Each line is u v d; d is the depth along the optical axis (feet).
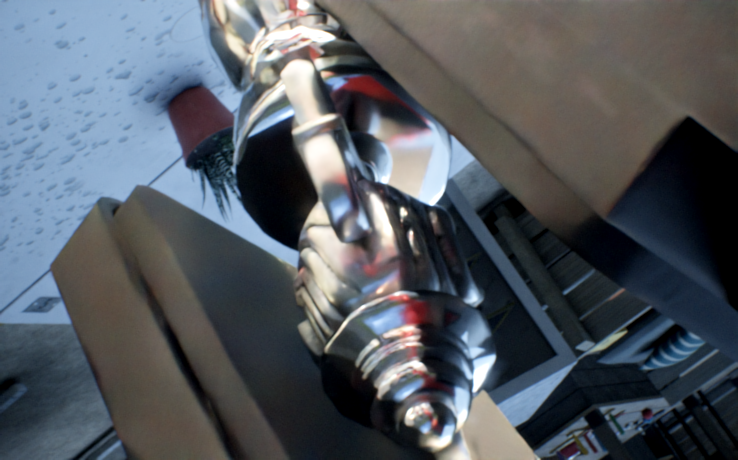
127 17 5.098
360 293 0.245
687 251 0.201
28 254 6.253
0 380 14.431
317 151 0.239
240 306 0.280
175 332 0.266
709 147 0.194
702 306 0.212
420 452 0.275
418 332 0.239
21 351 14.100
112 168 6.005
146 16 5.161
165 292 0.275
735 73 0.226
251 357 0.258
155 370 0.257
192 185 6.578
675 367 27.559
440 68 0.235
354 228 0.237
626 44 0.247
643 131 0.195
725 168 0.196
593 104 0.205
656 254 0.199
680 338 25.679
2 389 14.661
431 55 0.238
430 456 0.277
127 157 5.996
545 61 0.216
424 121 0.294
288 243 0.304
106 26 5.073
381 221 0.249
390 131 0.293
